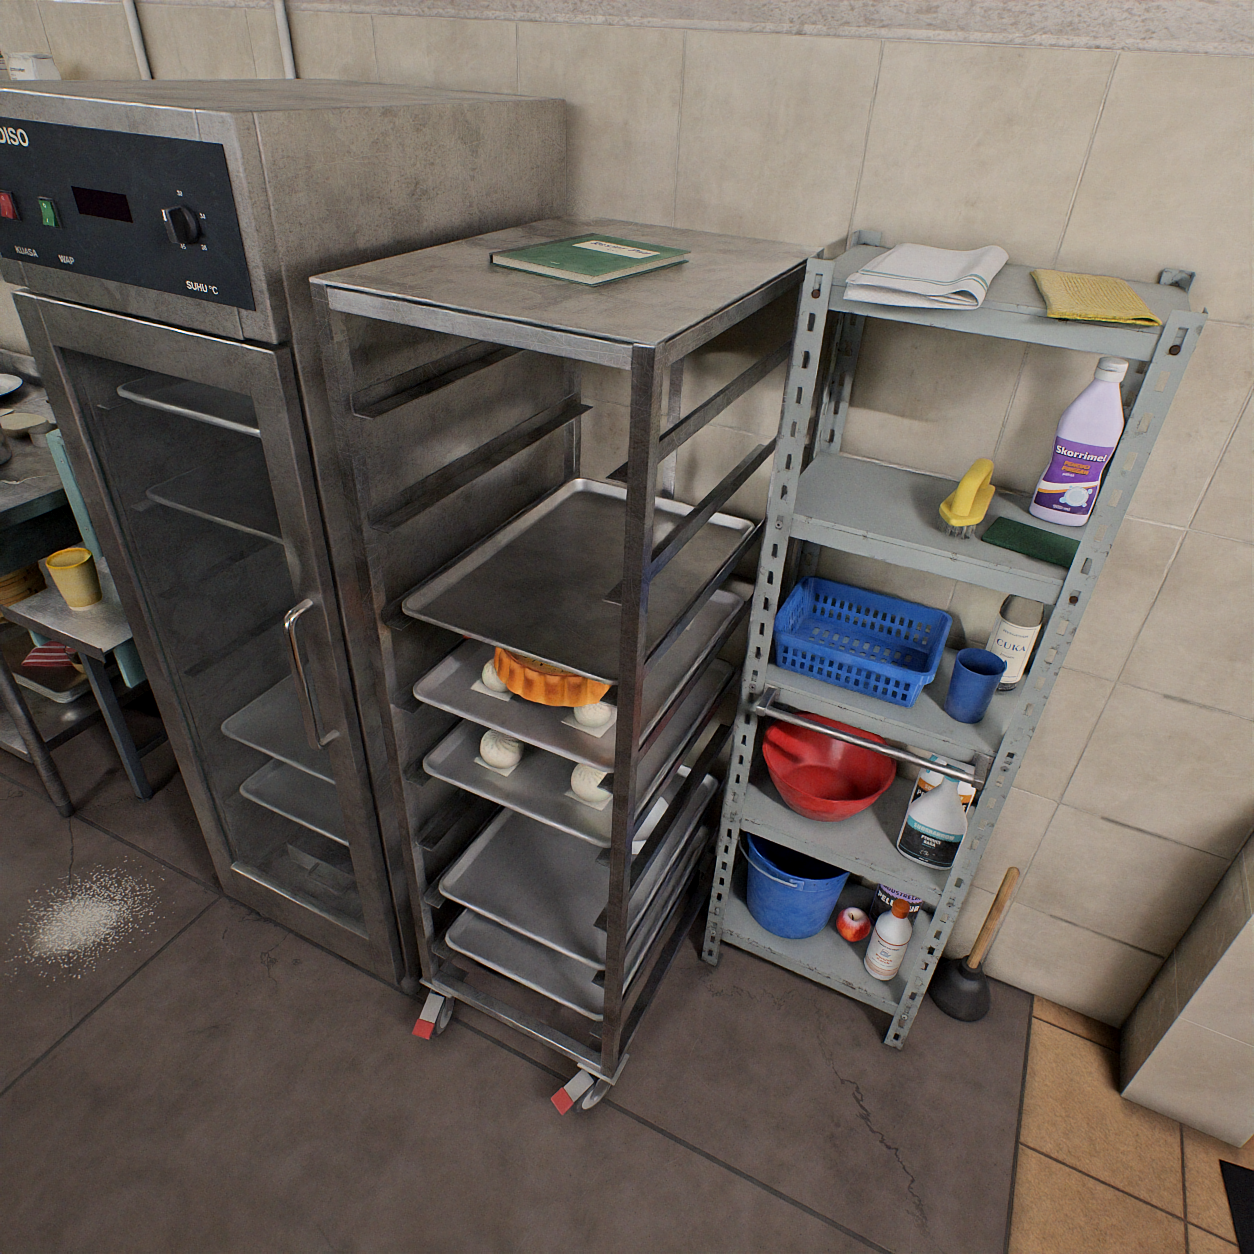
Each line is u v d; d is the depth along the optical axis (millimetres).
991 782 1359
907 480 1404
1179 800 1528
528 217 1369
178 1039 1739
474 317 889
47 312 1151
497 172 1266
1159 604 1375
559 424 1482
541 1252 1463
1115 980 1793
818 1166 1598
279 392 1027
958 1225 1528
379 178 1061
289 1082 1679
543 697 1277
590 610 1284
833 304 1107
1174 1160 1637
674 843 1735
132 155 942
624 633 1016
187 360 1073
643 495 905
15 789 2278
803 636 1571
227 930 1954
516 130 1278
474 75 1446
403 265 1032
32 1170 1530
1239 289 1130
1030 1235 1520
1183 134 1078
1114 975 1788
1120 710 1493
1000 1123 1679
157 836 2170
